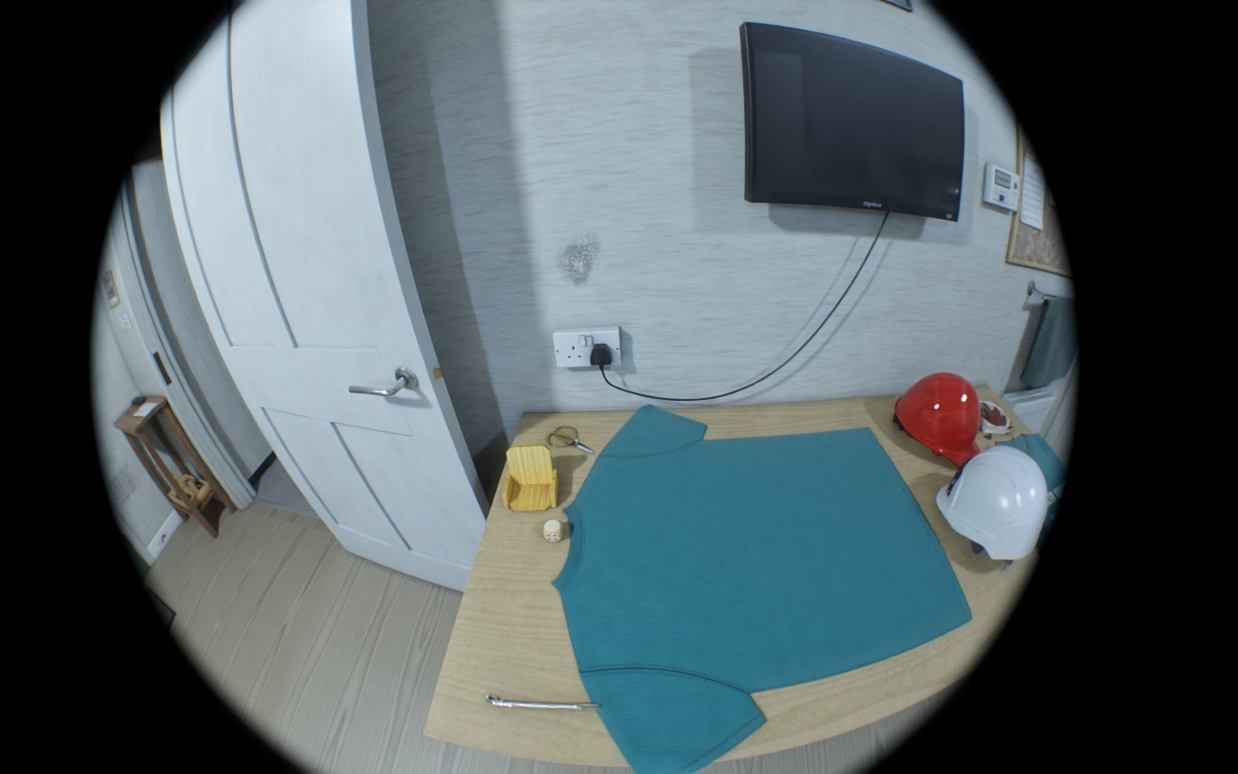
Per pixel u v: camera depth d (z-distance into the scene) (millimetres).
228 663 794
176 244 1198
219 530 1420
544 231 736
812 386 867
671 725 345
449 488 872
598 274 774
